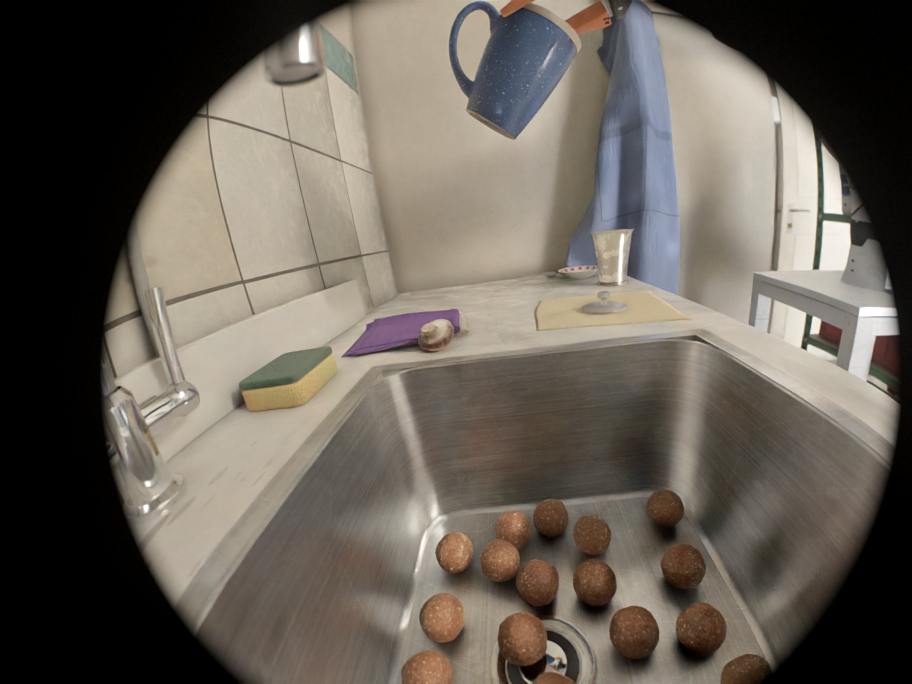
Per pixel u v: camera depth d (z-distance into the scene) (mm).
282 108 471
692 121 828
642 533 382
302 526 211
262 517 184
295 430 282
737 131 831
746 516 290
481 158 874
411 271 986
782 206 1735
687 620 253
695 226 934
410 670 241
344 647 222
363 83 797
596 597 294
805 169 1653
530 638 257
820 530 203
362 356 455
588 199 912
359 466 299
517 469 429
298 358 367
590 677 253
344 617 231
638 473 430
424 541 410
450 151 867
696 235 943
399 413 386
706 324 405
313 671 184
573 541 386
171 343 233
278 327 426
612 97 724
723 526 327
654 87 726
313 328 509
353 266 713
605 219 821
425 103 821
